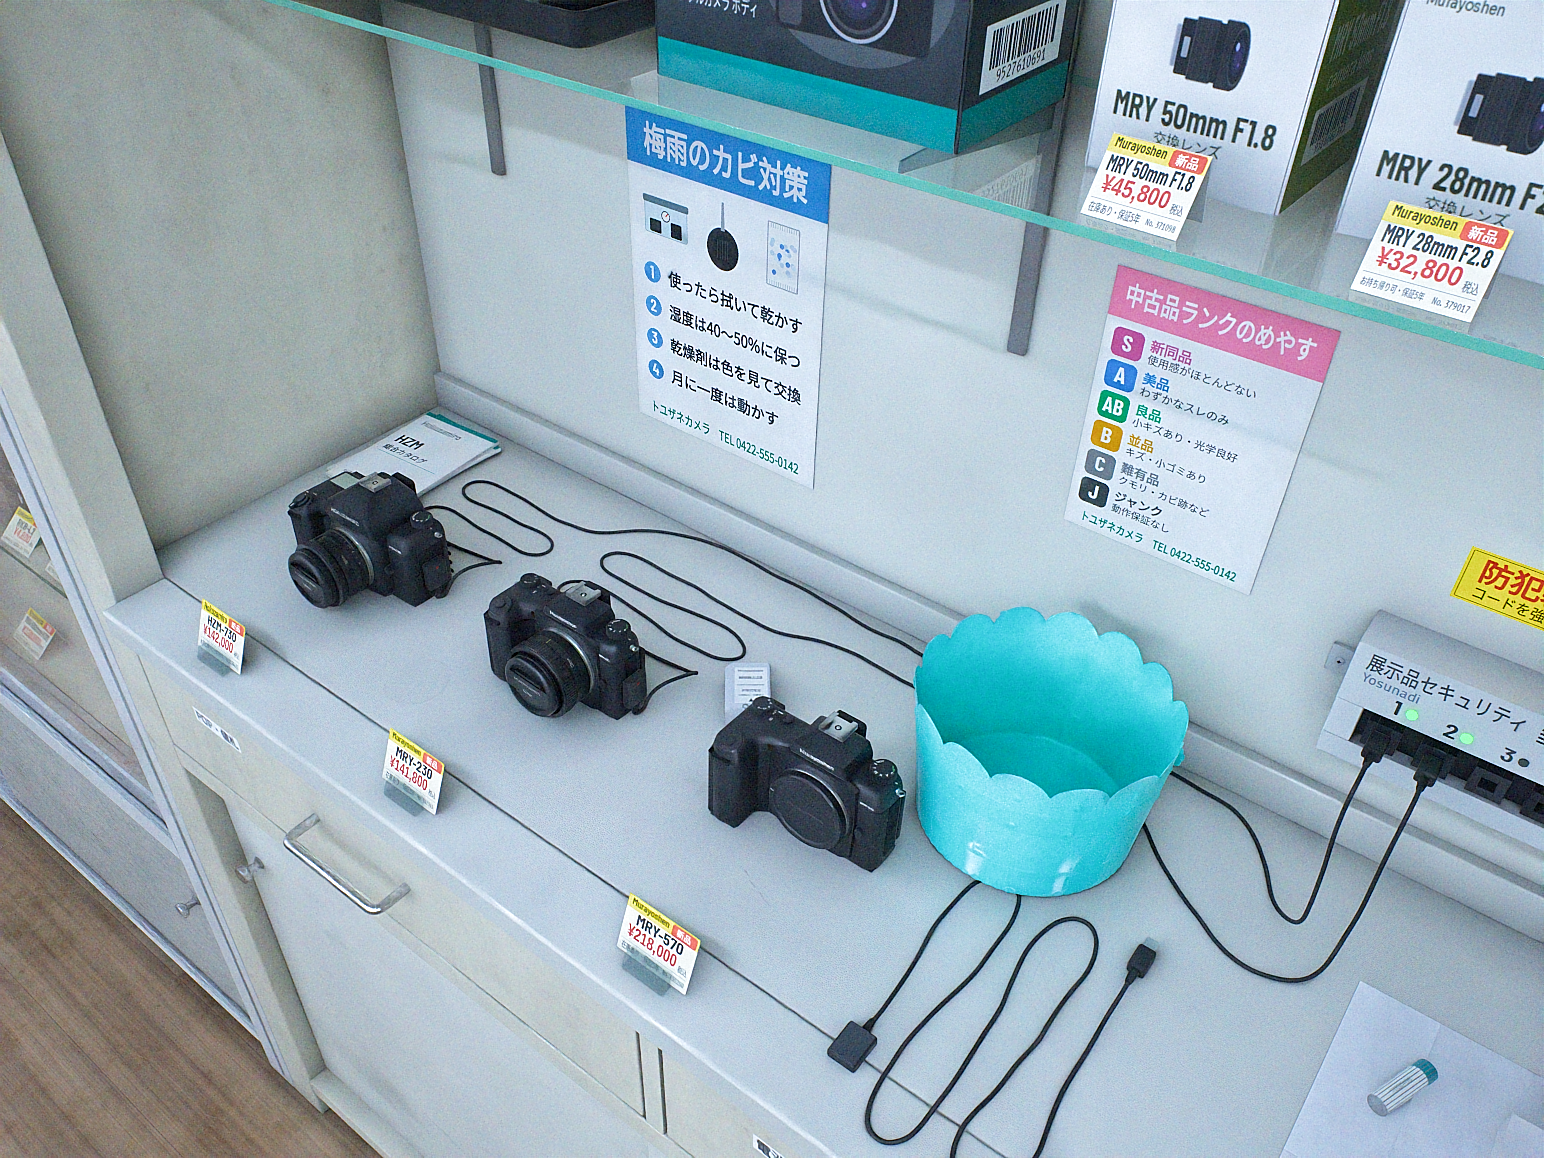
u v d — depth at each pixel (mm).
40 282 974
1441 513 781
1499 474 747
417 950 1096
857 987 839
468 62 1125
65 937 1933
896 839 939
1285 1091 786
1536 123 524
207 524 1236
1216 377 827
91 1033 1807
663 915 829
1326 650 879
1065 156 817
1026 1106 775
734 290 1059
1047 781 979
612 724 1028
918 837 941
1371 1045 811
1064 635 962
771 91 720
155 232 1075
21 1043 1793
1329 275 751
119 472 1092
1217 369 824
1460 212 558
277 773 1093
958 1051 804
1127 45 613
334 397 1298
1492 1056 807
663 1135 950
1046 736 1017
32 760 1797
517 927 881
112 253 1053
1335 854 934
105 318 1070
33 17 934
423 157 1232
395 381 1355
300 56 1117
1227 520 876
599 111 1055
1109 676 955
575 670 992
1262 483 845
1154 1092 784
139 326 1097
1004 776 823
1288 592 875
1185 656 958
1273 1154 754
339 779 976
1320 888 910
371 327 1301
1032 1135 761
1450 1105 780
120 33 988
